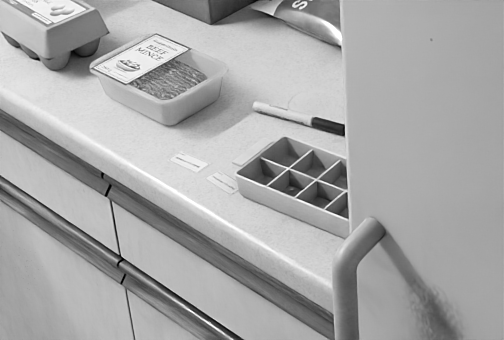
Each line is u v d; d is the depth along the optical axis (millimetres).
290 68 1723
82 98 1700
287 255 1396
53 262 1905
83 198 1732
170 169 1548
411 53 984
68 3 1776
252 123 1619
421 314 1125
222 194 1498
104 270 1774
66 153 1696
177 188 1515
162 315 1711
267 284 1480
